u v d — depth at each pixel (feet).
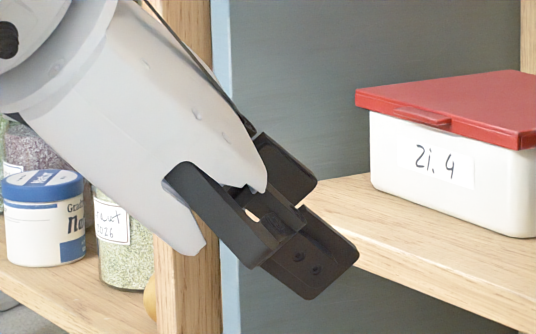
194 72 2.108
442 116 3.317
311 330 3.836
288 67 3.668
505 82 3.652
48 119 1.919
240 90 3.612
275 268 2.223
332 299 3.852
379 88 3.626
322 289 2.273
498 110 3.327
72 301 4.435
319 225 2.203
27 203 4.729
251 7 3.588
